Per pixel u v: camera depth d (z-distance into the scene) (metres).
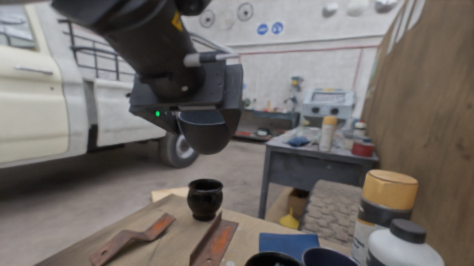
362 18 4.535
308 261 0.360
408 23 1.369
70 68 1.722
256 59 5.553
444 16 0.787
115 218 1.875
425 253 0.291
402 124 0.926
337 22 4.714
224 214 0.608
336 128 5.049
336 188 0.853
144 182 2.636
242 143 5.308
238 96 0.241
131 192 2.359
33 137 1.587
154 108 0.274
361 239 0.399
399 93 1.109
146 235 0.495
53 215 1.900
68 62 1.740
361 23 4.553
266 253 0.335
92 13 0.141
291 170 1.421
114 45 0.169
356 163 1.214
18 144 1.543
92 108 2.042
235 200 2.302
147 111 0.262
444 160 0.528
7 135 1.482
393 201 0.359
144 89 0.246
